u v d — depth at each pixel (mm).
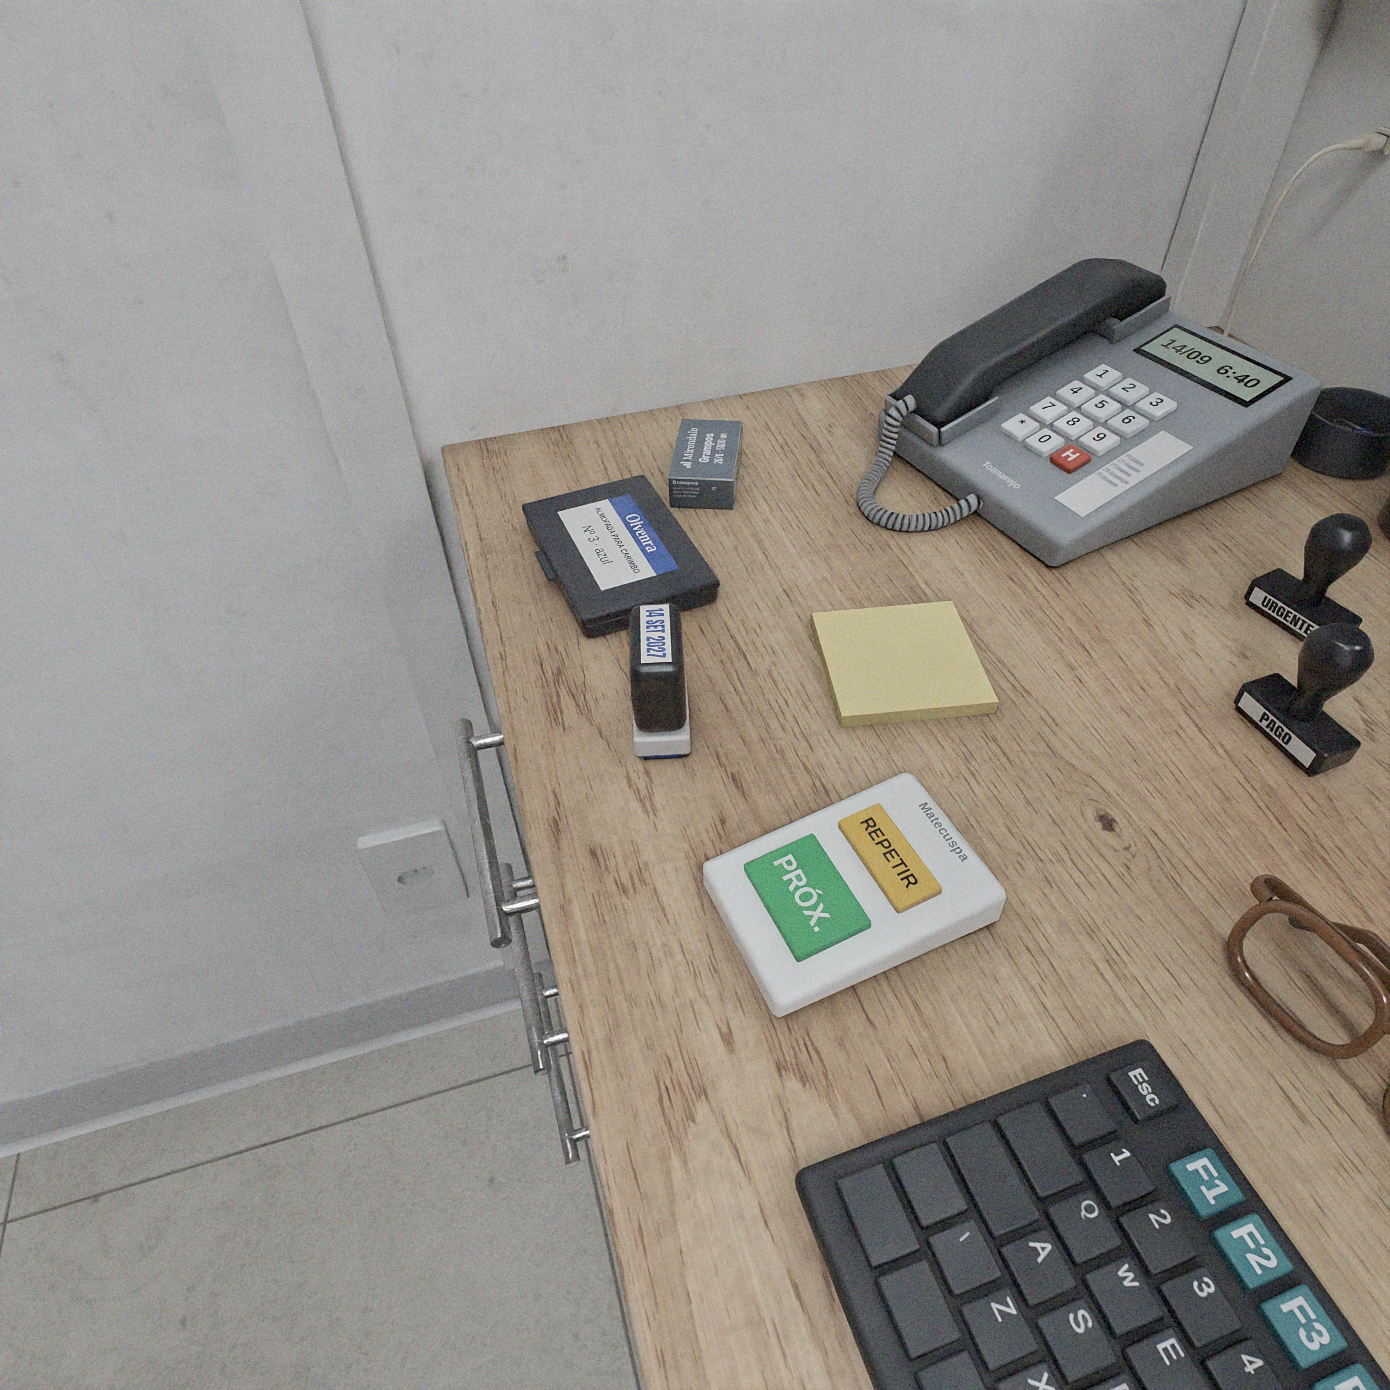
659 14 523
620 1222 307
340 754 820
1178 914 381
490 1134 1054
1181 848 403
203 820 825
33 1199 1018
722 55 545
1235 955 358
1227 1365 262
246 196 524
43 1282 963
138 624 680
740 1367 279
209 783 798
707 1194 312
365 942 1009
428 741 840
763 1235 303
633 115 553
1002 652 491
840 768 439
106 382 567
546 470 625
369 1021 1098
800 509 586
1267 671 477
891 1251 284
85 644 678
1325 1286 290
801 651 496
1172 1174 298
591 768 443
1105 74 617
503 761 884
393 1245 979
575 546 537
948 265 676
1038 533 535
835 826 392
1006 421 590
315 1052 1109
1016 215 666
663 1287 294
